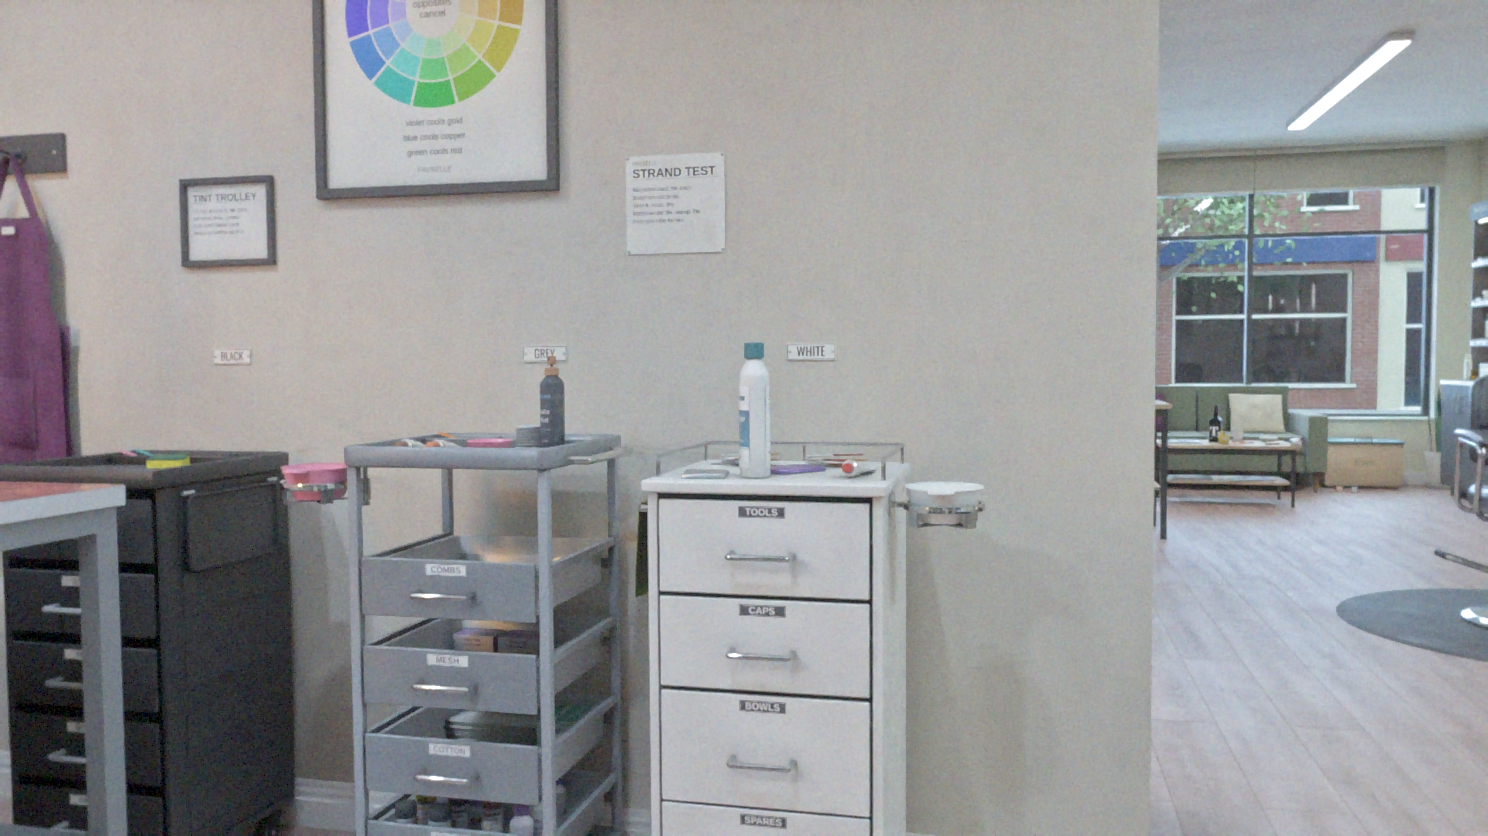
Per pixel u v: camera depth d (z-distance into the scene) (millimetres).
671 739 1908
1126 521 2162
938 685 2261
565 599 2122
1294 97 7550
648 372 2369
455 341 2468
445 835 2032
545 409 2123
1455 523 7143
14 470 2182
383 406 2516
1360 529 6924
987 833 2253
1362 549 6212
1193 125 8445
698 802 2107
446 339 2473
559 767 2096
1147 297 2134
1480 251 8461
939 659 2258
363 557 2044
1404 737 3157
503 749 1997
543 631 1970
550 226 2404
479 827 2273
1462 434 4458
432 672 2022
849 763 1839
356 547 2047
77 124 2665
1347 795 2744
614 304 2379
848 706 1835
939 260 2219
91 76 2650
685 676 1897
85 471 2144
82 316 2689
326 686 2585
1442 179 9113
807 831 1861
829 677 1840
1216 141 9081
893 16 2217
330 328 2537
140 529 2138
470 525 2481
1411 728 3233
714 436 2343
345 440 2542
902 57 2217
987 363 2208
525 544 2453
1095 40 2132
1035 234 2175
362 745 2066
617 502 2298
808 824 1860
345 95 2489
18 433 2688
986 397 2212
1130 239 2136
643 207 2351
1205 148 9384
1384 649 4101
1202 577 5457
